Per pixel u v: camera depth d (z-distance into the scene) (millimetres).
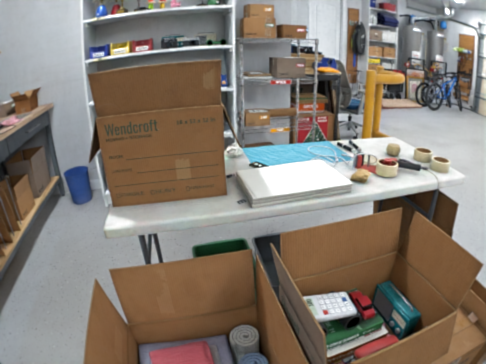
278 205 1057
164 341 1006
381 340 733
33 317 1298
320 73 3301
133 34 2345
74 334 1266
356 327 792
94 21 1930
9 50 1998
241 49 2275
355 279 953
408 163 1297
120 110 896
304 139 3518
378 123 3143
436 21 7124
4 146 1541
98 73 789
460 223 2256
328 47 7190
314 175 1192
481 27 5981
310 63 3751
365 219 884
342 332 779
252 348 992
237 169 1332
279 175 1190
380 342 726
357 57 7370
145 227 942
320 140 3580
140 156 978
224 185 1099
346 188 1135
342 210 2490
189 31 2482
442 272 783
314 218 2383
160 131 963
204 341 932
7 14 1862
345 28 6975
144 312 932
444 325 687
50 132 2385
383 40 7035
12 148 1654
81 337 1259
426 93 6270
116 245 2011
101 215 2363
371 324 798
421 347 669
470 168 3348
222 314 1025
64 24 2105
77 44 2227
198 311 991
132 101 887
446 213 1362
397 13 6805
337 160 1403
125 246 2008
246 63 2766
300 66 2574
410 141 4235
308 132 3496
